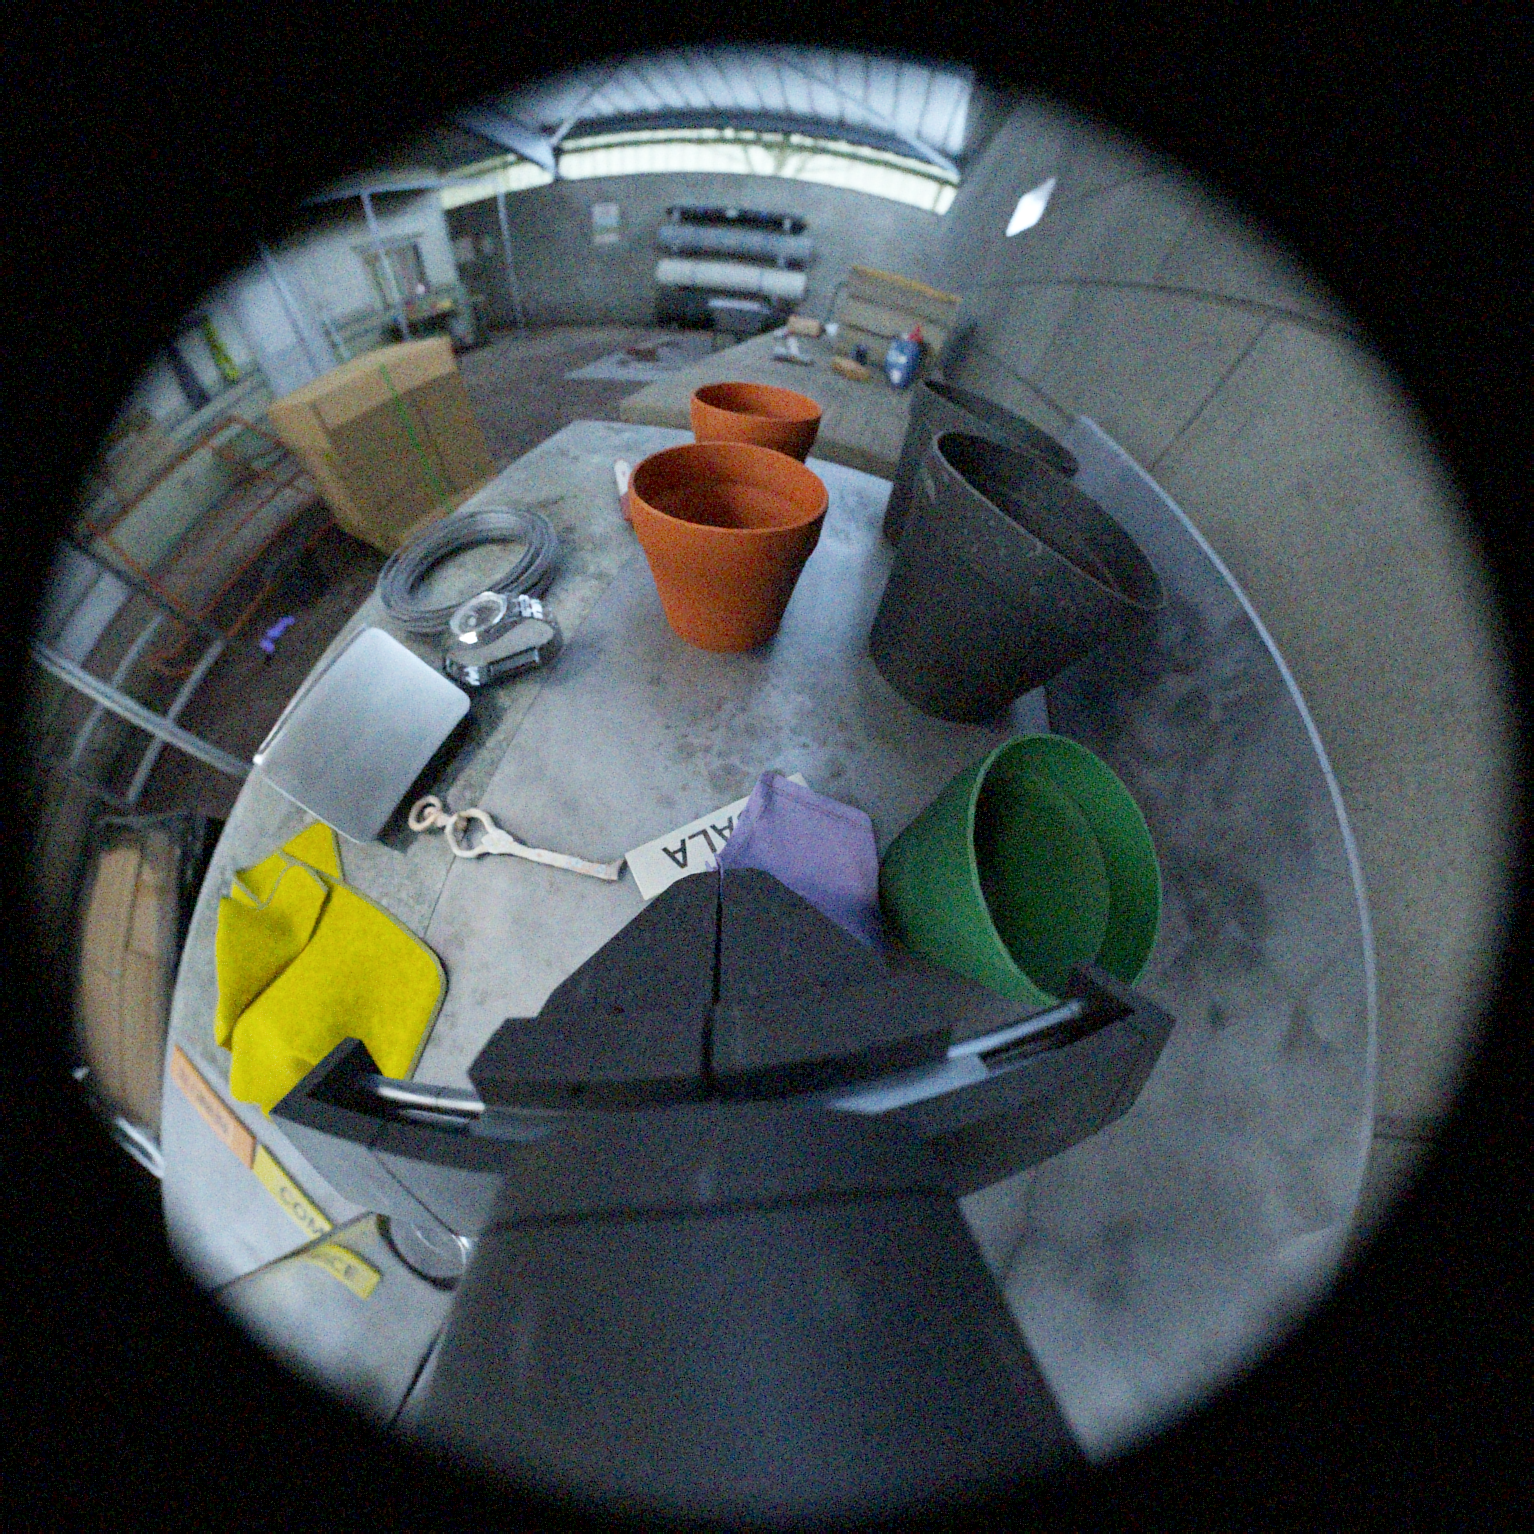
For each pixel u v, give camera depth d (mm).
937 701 251
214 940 117
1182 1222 69
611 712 229
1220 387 114
